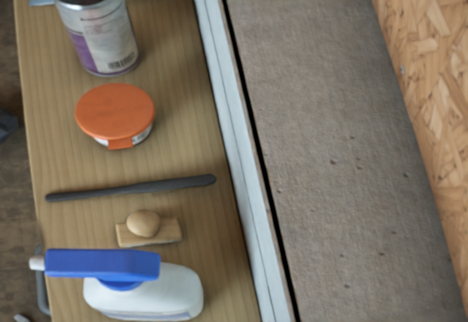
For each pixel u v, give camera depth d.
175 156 0.970
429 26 0.485
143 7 1.043
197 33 1.028
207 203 0.949
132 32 0.943
